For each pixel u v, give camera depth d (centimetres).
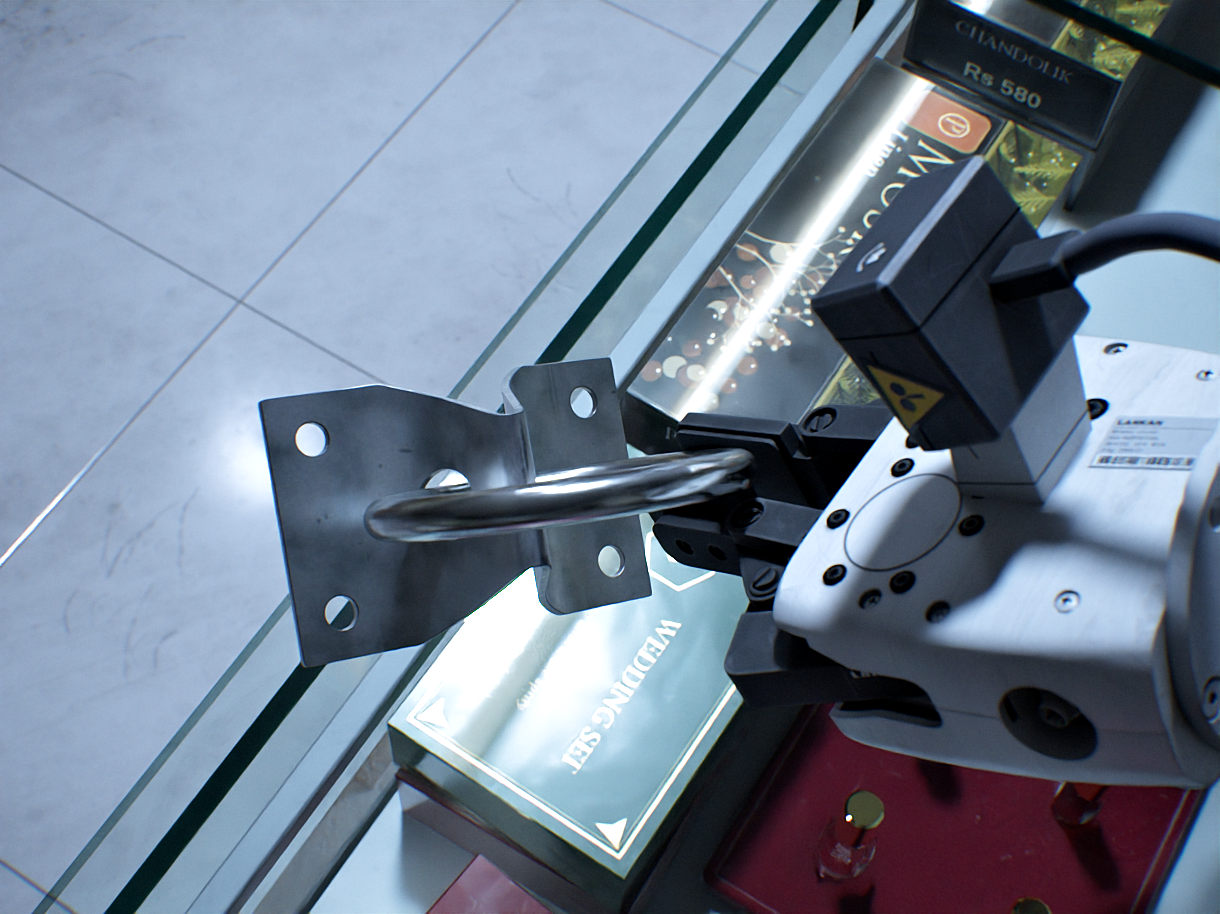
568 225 190.1
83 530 168.4
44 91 197.8
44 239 186.7
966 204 33.5
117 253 186.0
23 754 156.3
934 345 32.6
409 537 40.1
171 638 162.8
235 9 205.5
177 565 166.8
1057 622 33.2
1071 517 34.7
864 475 39.8
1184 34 118.1
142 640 162.6
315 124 196.5
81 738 157.3
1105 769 34.2
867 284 32.5
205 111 197.0
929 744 37.4
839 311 33.4
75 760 156.2
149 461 172.7
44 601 164.3
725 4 208.7
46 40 201.9
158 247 186.6
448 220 189.9
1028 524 35.3
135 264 185.3
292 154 194.1
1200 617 32.0
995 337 33.5
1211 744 33.5
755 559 41.7
